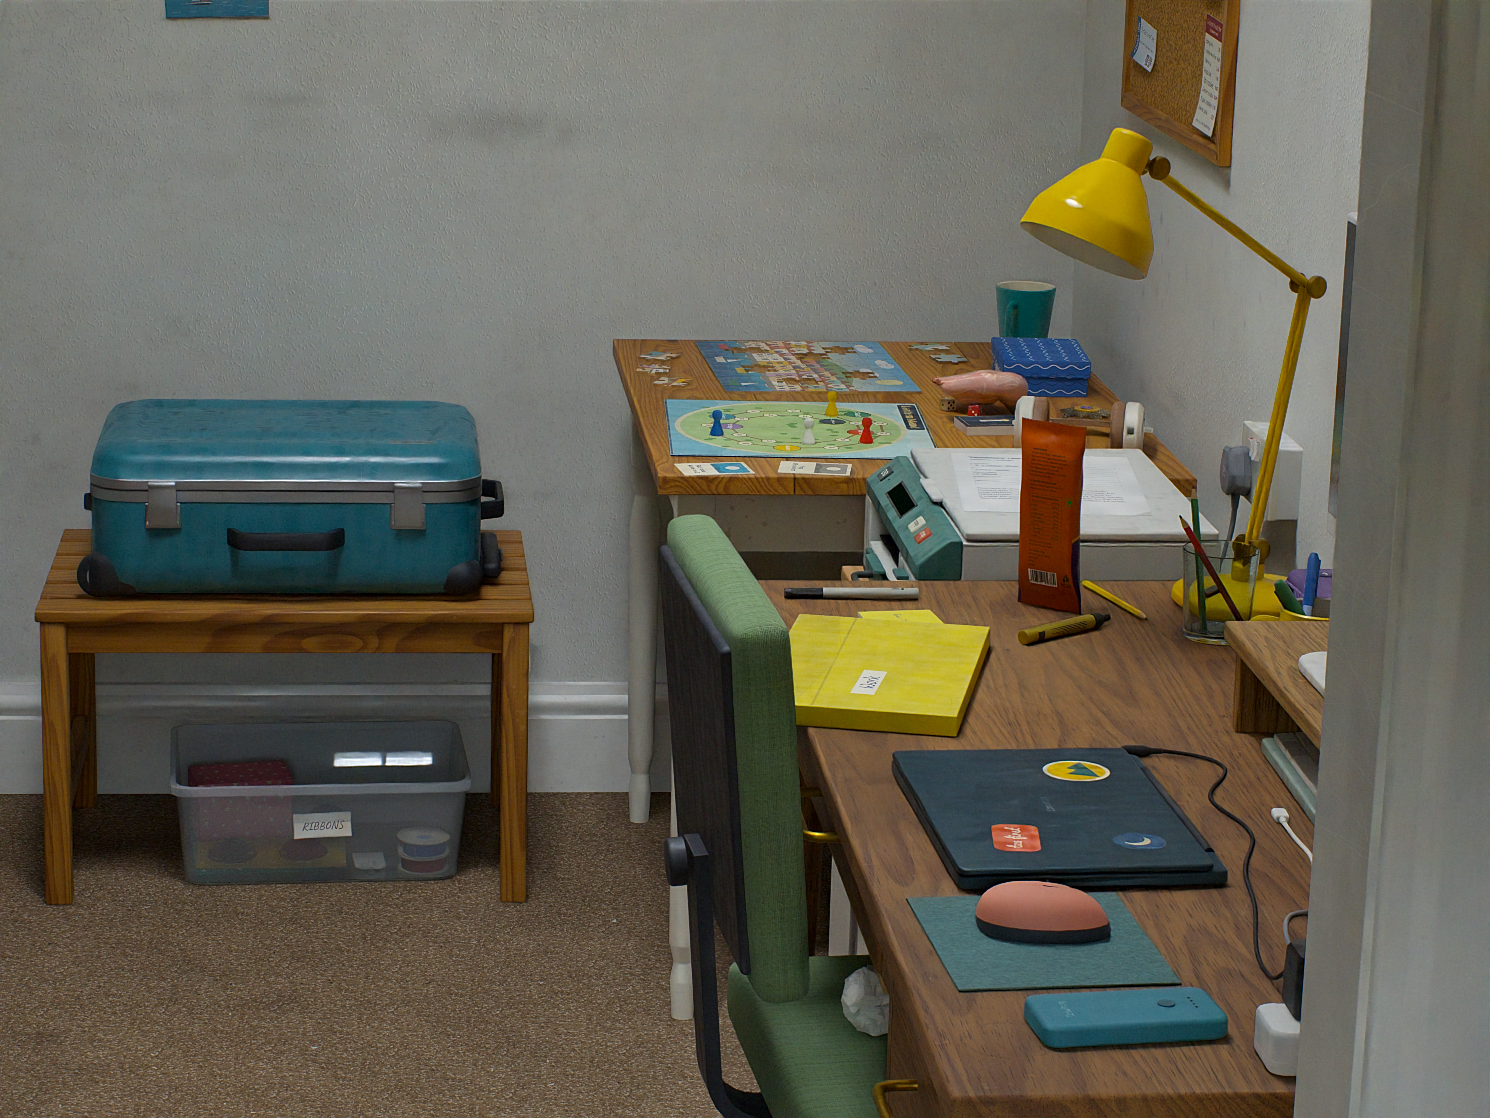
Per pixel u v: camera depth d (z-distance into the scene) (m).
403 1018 4.527
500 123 5.202
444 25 5.159
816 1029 3.267
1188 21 4.544
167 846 5.148
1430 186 1.632
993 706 3.343
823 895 5.022
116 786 5.370
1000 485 4.079
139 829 5.218
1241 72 4.301
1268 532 4.167
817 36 5.216
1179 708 3.353
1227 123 4.339
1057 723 3.295
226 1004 4.556
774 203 5.271
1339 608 1.767
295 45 5.145
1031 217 3.475
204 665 5.360
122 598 4.874
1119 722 3.304
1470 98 1.615
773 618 2.952
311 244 5.219
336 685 5.379
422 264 5.242
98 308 5.212
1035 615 3.667
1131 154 3.487
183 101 5.149
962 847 2.881
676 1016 4.550
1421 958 1.714
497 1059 4.404
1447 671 1.678
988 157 5.285
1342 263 3.848
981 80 5.255
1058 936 2.714
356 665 5.383
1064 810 2.981
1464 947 1.712
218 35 5.131
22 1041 4.415
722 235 5.275
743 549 4.408
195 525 4.817
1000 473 4.139
